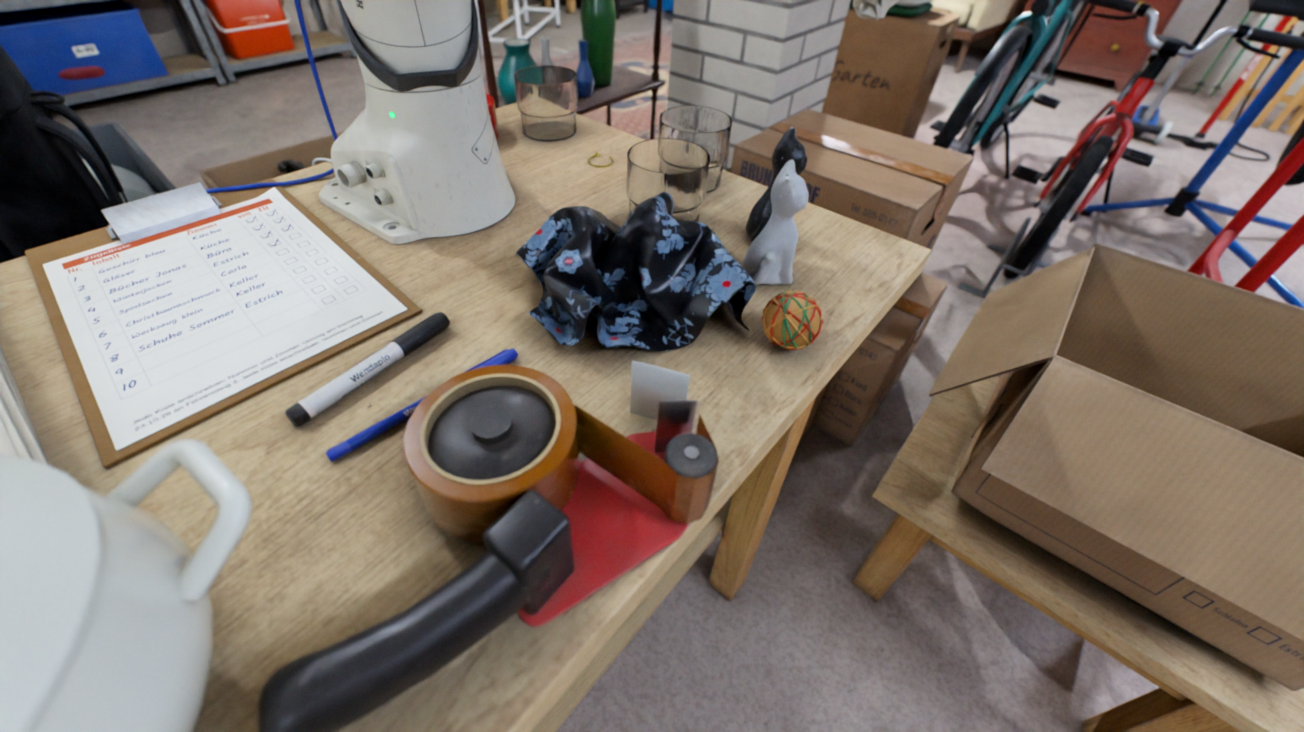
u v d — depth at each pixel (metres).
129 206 0.550
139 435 0.365
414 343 0.429
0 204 0.841
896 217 0.993
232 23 3.124
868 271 0.538
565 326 0.451
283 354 0.425
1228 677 0.670
